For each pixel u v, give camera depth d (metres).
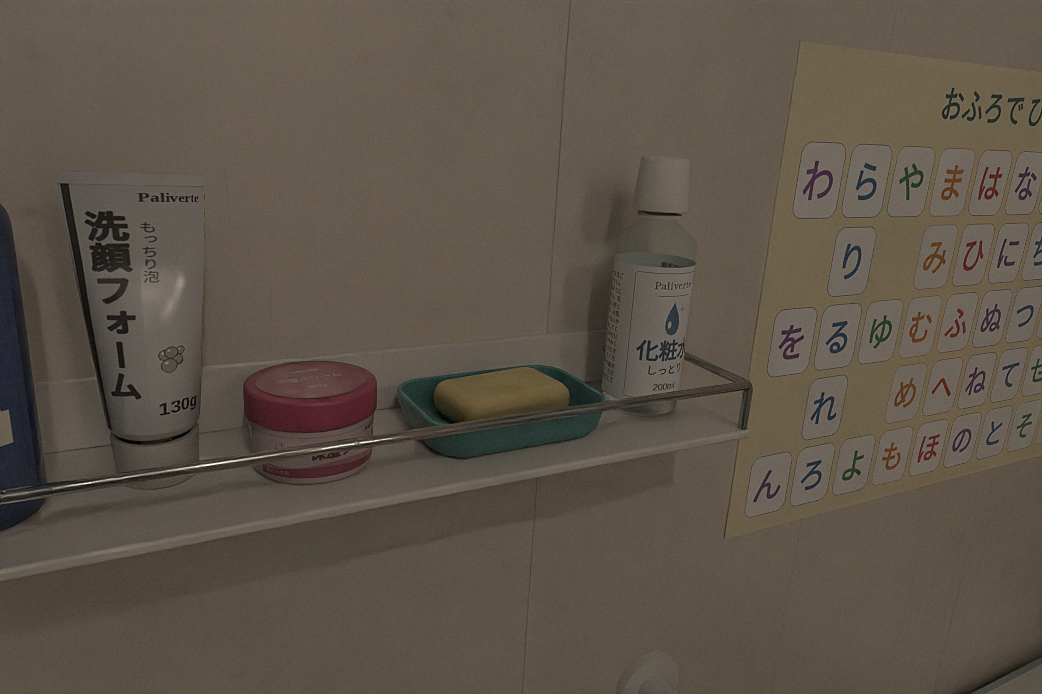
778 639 0.772
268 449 0.381
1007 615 0.998
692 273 0.481
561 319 0.537
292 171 0.424
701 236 0.576
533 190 0.498
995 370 0.816
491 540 0.564
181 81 0.387
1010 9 0.666
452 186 0.471
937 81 0.646
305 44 0.409
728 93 0.550
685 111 0.536
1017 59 0.689
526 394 0.448
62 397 0.399
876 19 0.596
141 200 0.350
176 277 0.362
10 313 0.315
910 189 0.669
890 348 0.720
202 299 0.371
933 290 0.726
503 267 0.503
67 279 0.388
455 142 0.463
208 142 0.400
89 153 0.377
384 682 0.554
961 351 0.776
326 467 0.384
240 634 0.489
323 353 0.462
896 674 0.905
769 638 0.764
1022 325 0.815
